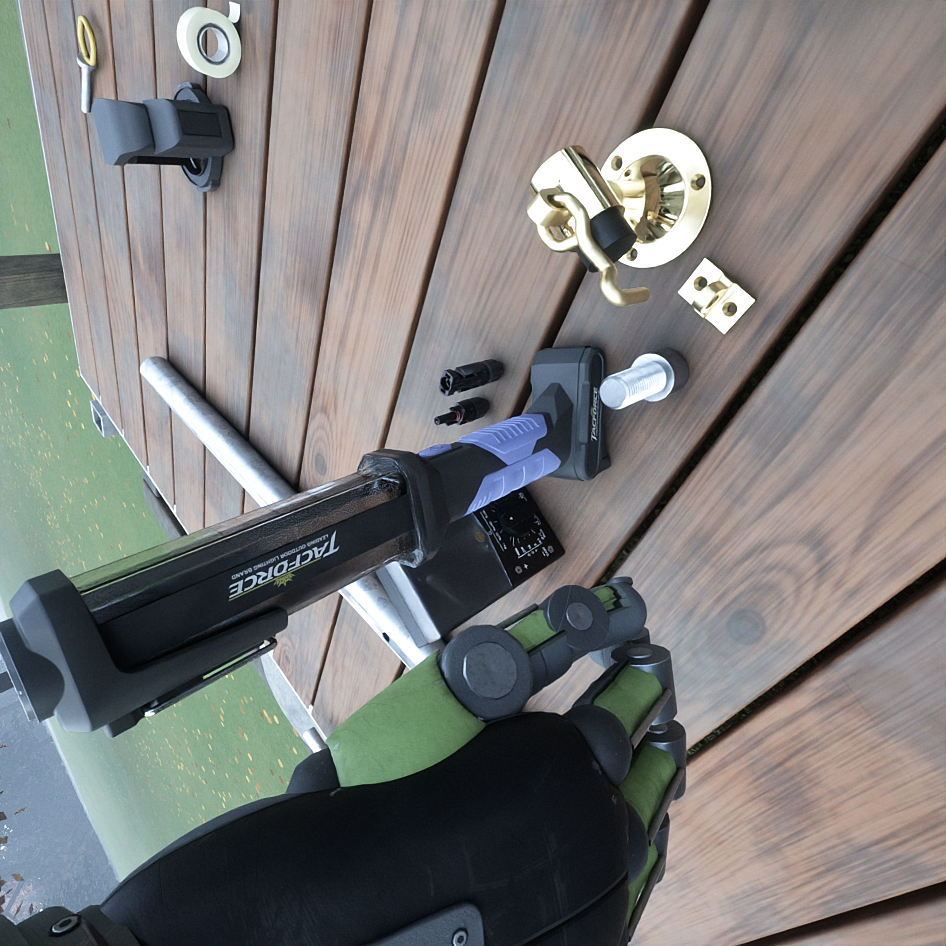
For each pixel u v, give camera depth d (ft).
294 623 3.158
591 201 0.912
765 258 1.026
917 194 0.858
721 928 1.591
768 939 1.533
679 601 1.369
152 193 2.766
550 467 1.256
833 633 1.138
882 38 0.835
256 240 2.225
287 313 2.230
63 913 0.293
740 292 1.061
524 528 1.513
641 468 1.334
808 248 0.976
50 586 0.659
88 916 0.305
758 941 1.565
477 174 1.404
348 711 2.993
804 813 1.302
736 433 1.154
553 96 1.209
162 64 2.321
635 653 0.543
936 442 0.932
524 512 1.518
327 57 1.651
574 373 1.279
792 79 0.922
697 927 1.656
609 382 1.077
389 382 1.905
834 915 1.385
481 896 0.342
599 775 0.405
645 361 1.174
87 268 3.841
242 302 2.454
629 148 1.123
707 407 1.181
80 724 0.661
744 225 1.034
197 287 2.727
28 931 0.284
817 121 0.916
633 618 0.526
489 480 1.115
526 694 0.442
